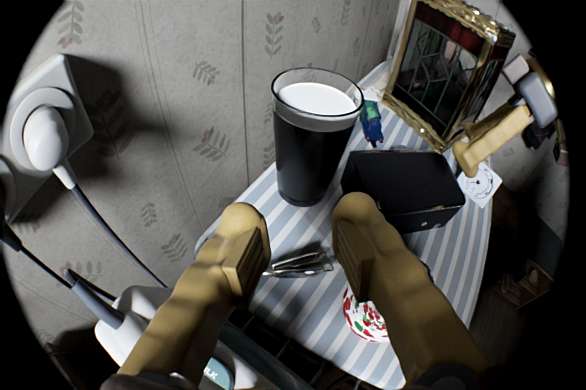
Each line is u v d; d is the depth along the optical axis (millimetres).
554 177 705
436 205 275
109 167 229
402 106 445
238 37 291
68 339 234
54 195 175
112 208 256
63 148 113
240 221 108
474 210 346
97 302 111
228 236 106
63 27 107
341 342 235
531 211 870
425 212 272
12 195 105
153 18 179
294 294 267
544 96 120
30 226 153
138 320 129
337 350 230
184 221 403
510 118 154
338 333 242
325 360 231
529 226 813
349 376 700
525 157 809
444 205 274
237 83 343
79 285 105
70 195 194
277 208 331
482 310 1003
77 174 194
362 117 416
